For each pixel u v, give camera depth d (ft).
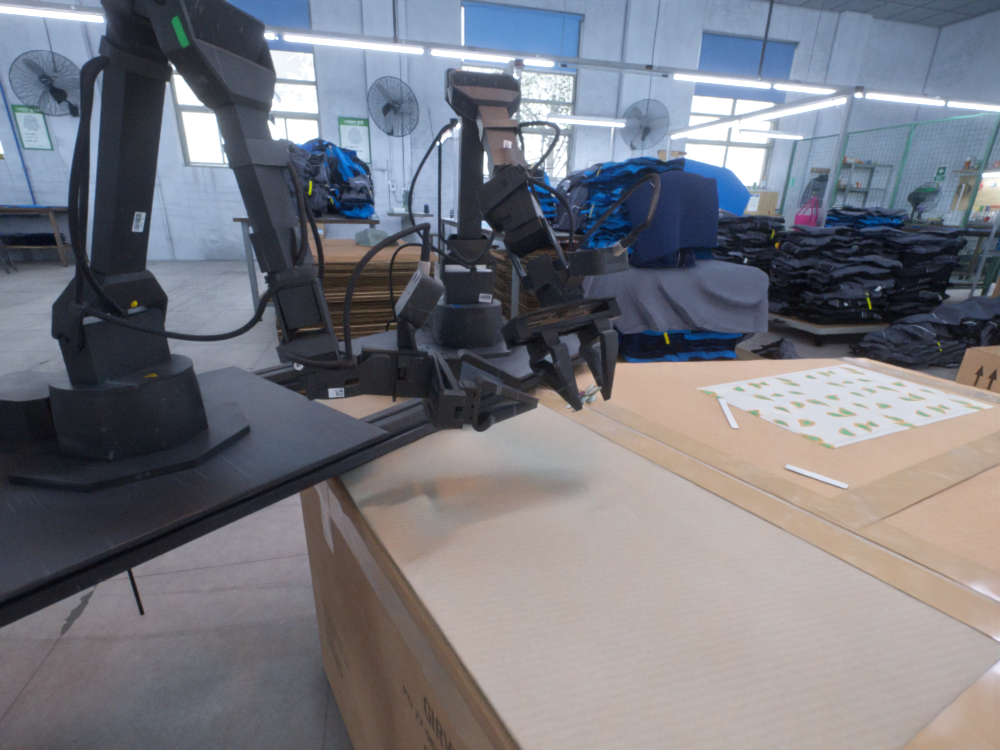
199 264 22.324
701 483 1.901
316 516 2.418
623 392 2.875
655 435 2.332
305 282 1.451
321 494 2.197
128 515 1.366
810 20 26.668
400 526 1.606
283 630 3.507
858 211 13.581
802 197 29.487
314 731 2.847
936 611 1.320
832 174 12.801
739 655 1.173
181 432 1.706
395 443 2.085
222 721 2.887
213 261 23.497
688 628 1.245
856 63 27.731
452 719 1.262
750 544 1.565
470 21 23.078
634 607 1.306
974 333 10.221
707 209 6.896
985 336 10.268
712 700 1.063
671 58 25.597
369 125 23.321
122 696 3.015
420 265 1.533
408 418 2.112
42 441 1.696
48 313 12.514
